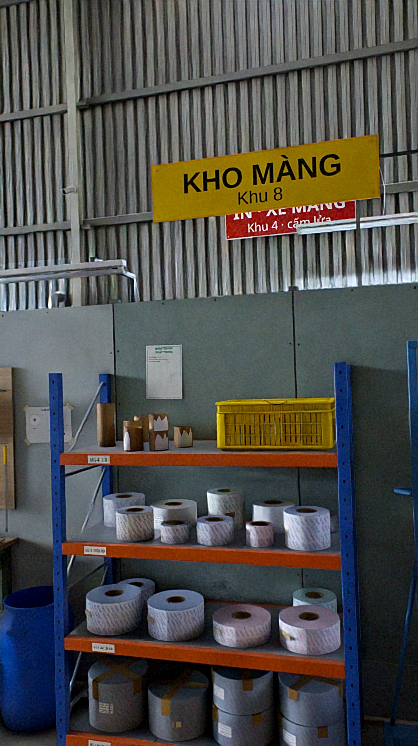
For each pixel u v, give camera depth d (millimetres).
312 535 2483
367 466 2929
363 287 2940
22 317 3464
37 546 3427
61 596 2737
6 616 3029
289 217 5877
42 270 2898
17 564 3462
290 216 5874
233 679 2575
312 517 2484
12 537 3458
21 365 3464
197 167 3200
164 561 3215
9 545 3374
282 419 2553
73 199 6434
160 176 3258
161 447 2707
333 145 3005
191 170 3209
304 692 2491
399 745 2579
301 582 3014
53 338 3408
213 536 2601
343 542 2394
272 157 3089
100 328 3328
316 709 2482
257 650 2542
